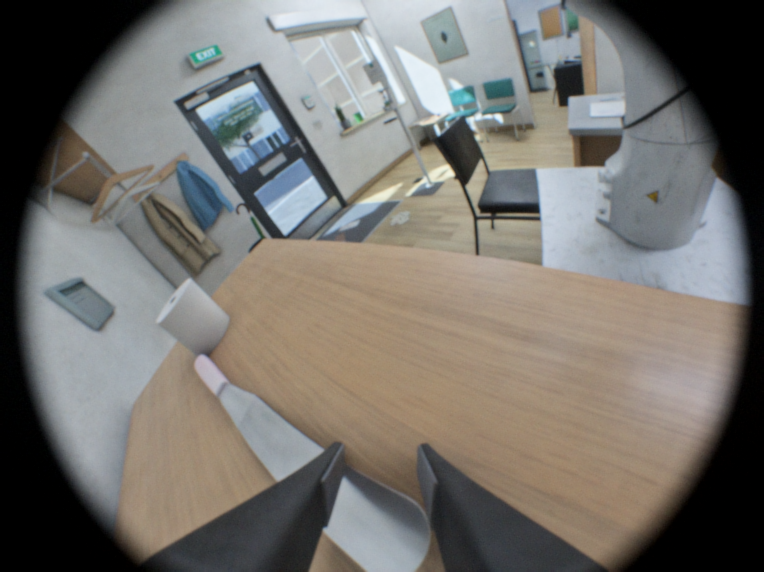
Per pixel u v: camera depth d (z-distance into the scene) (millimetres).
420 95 3209
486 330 140
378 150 3151
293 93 2079
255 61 1655
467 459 96
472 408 113
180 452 169
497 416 104
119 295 616
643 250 221
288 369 190
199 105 1499
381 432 124
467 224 1740
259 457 127
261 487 121
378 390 145
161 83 1169
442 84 2857
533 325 127
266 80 1849
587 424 78
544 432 87
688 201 159
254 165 2101
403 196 2531
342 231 2549
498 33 1845
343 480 90
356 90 2801
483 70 2355
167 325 228
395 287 201
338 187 2848
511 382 112
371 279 222
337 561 77
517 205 943
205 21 1190
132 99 1062
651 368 74
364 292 214
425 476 72
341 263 264
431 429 115
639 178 191
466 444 101
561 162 1796
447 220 1881
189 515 116
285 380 183
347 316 203
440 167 2728
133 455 198
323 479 59
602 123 573
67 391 203
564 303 124
